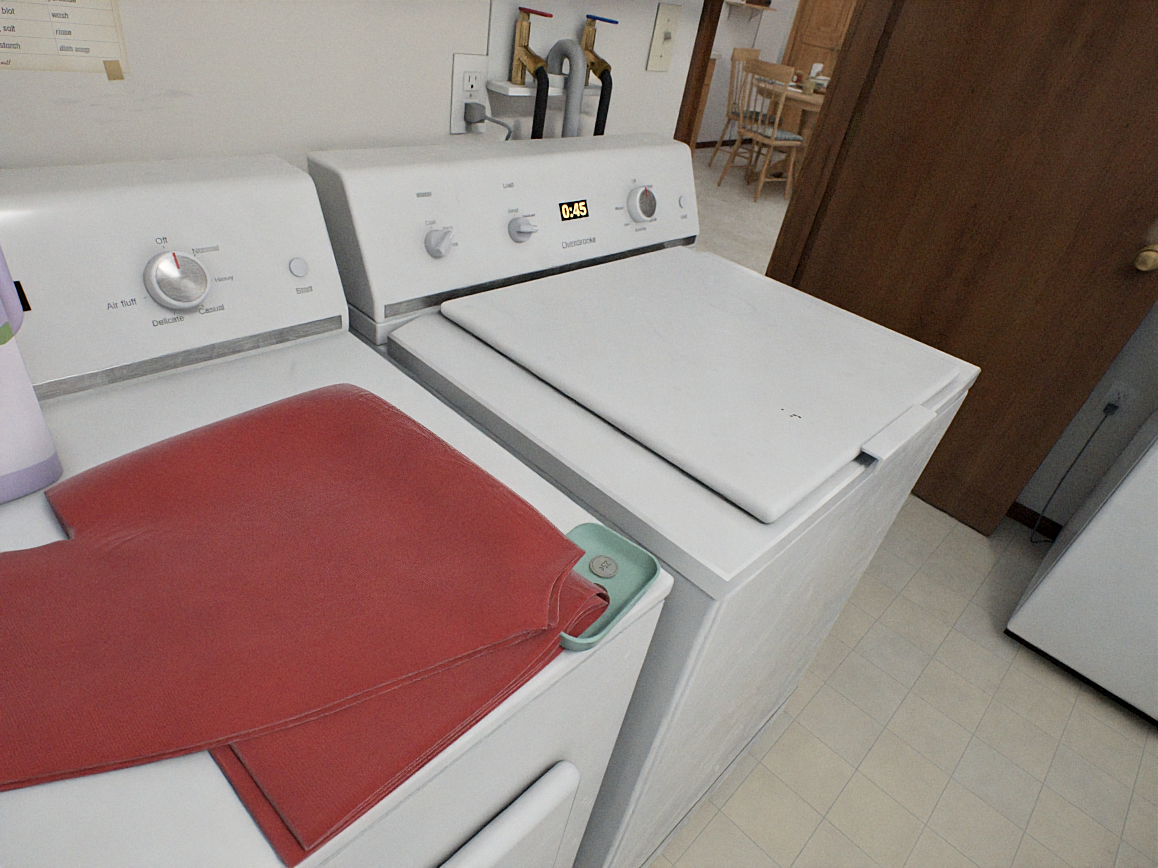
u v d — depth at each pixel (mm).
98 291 627
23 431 501
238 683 408
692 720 771
